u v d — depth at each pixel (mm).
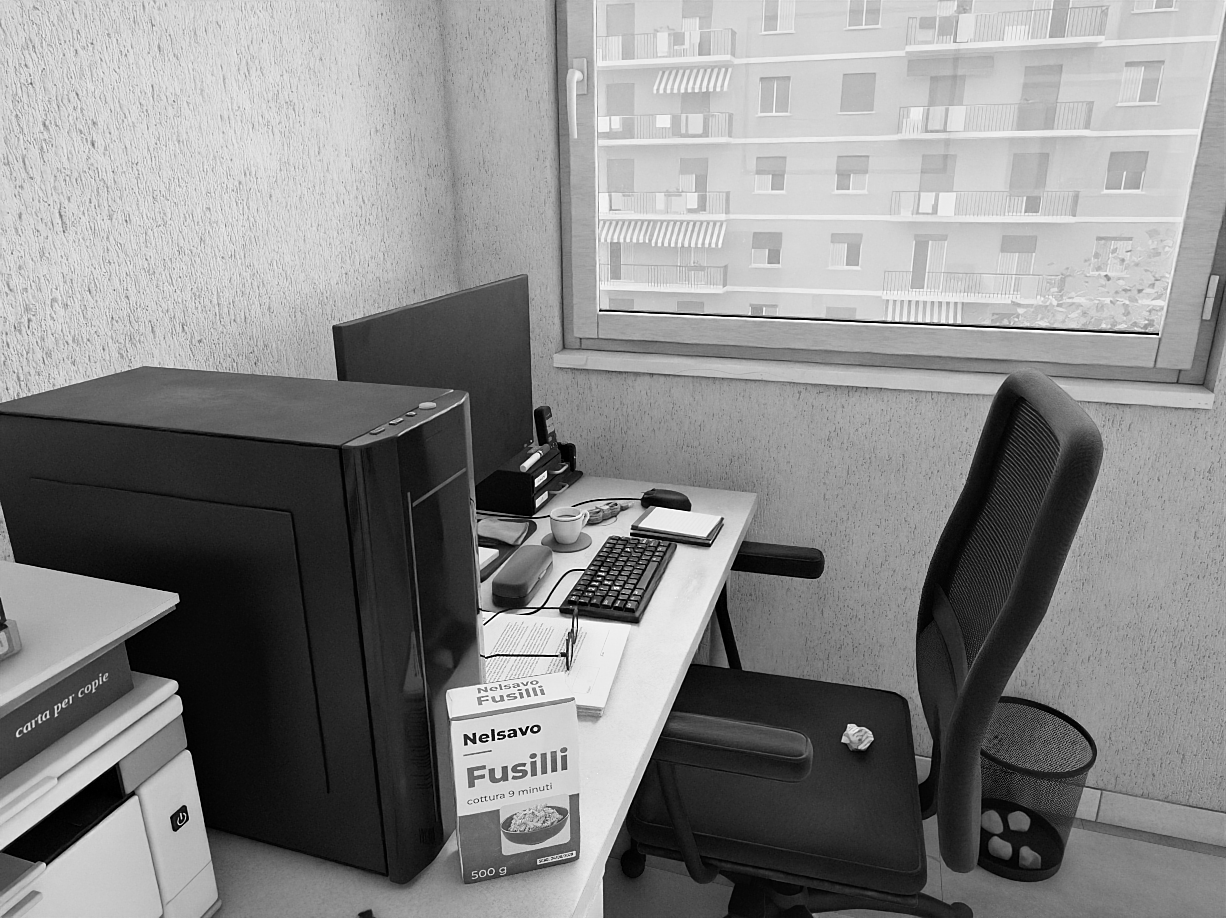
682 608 1352
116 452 763
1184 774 1829
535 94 1829
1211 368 1617
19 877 600
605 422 2009
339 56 1523
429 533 776
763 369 1837
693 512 1680
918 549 1864
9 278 990
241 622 774
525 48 1806
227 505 737
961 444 1768
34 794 596
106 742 668
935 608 1492
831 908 1533
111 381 904
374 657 740
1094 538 1742
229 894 820
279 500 720
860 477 1857
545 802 822
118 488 776
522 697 803
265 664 781
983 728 1108
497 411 1637
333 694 769
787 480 1911
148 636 820
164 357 1213
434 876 839
